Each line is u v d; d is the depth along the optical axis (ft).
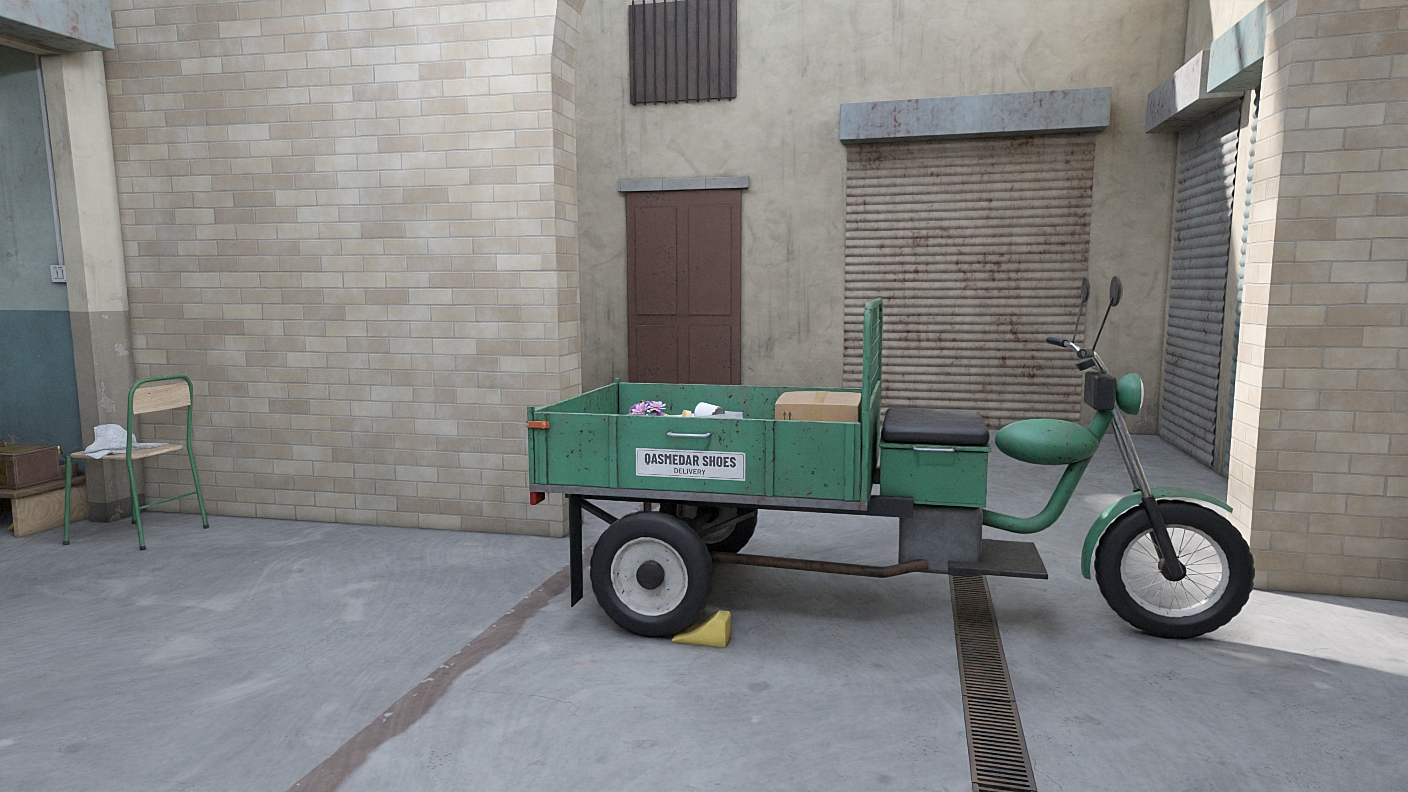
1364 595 12.118
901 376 26.042
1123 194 24.054
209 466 16.450
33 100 15.862
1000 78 24.429
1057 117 23.427
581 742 8.306
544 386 14.638
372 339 15.306
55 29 14.105
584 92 27.315
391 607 11.787
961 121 23.999
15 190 16.202
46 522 15.730
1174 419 22.855
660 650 10.341
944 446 10.337
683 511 13.679
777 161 26.154
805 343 26.622
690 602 10.451
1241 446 12.747
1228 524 10.371
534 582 12.706
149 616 11.603
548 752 8.138
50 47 14.973
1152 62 23.515
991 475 19.564
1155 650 10.368
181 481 16.641
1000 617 11.341
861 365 26.292
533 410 10.687
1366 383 11.799
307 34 14.872
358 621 11.317
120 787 7.722
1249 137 18.508
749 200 26.496
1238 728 8.612
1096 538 10.685
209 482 16.495
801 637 10.701
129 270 16.322
